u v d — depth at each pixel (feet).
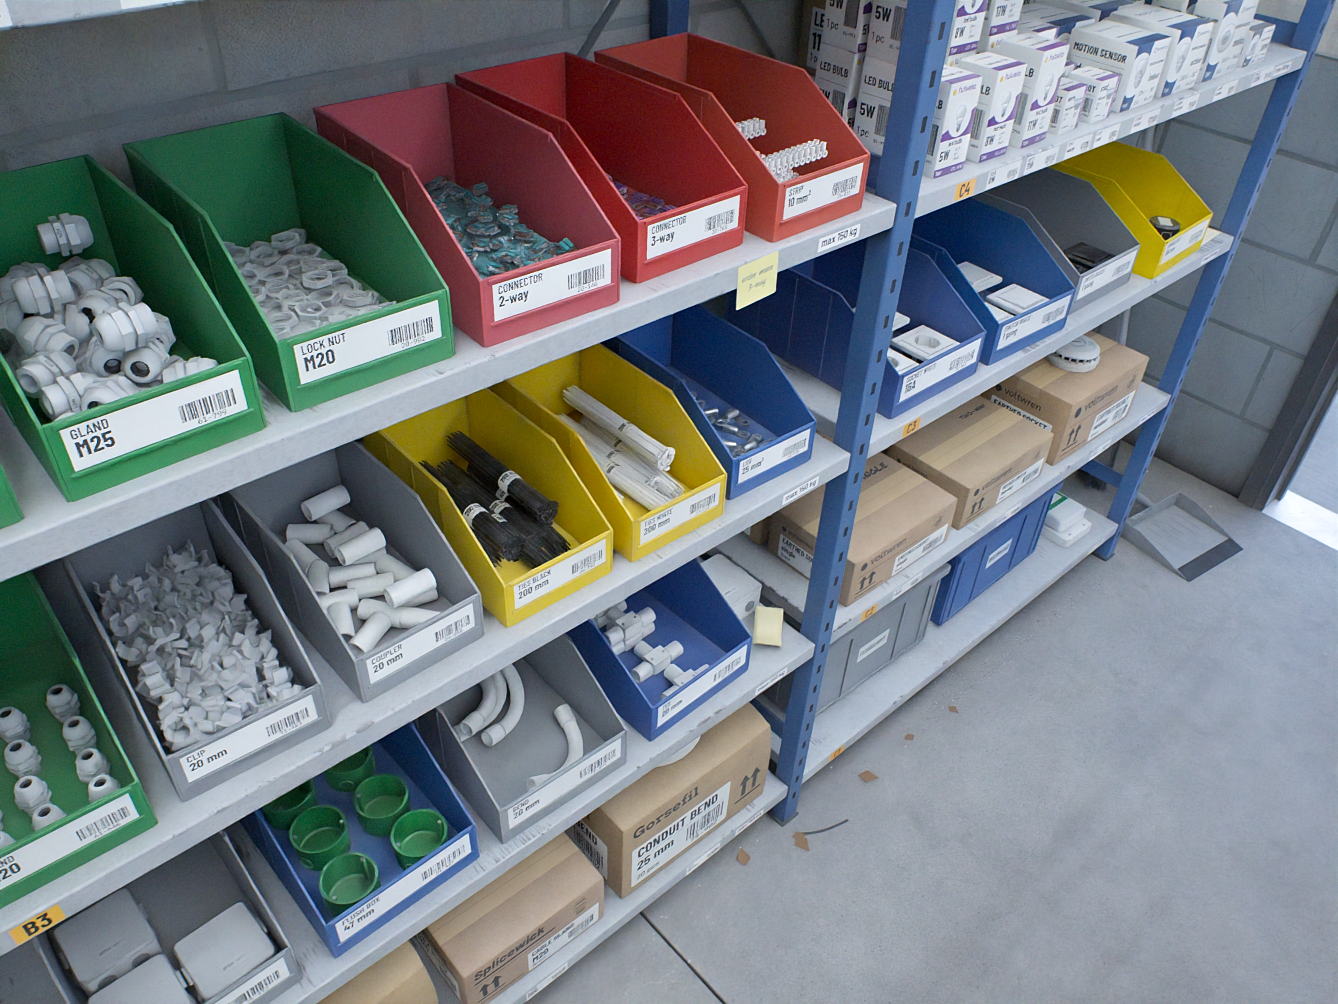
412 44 3.876
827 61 4.308
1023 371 6.778
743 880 6.171
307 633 3.614
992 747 7.021
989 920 6.023
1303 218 8.010
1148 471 9.611
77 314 2.655
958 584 7.141
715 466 4.189
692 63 4.199
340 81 3.767
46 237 2.758
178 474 2.469
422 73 3.961
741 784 5.885
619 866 5.422
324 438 2.695
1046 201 6.346
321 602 3.676
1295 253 8.155
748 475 4.357
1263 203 8.188
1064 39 5.046
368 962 4.080
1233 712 7.340
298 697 3.188
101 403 2.427
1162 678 7.573
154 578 3.661
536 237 3.311
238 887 4.222
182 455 2.502
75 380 2.435
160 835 3.026
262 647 3.345
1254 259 8.411
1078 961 5.841
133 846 2.994
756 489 4.441
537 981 5.245
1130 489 8.139
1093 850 6.415
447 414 4.333
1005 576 7.799
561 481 4.005
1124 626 7.986
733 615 5.166
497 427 4.245
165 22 3.279
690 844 5.835
